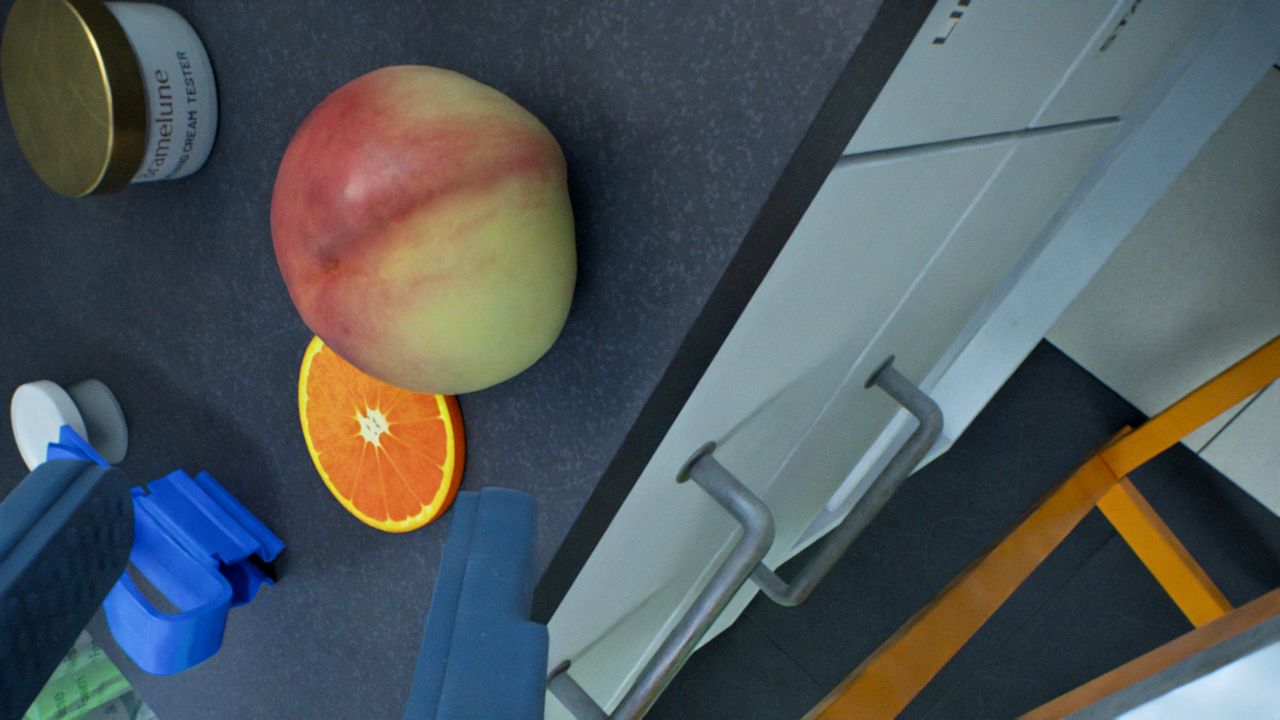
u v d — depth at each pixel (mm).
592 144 309
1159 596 1141
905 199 373
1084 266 999
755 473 500
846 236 356
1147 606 1151
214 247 424
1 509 147
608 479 350
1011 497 1202
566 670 497
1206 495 1086
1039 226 566
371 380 385
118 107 364
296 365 416
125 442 506
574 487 352
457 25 325
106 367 496
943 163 375
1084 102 454
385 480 396
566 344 336
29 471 570
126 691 754
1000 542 827
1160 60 498
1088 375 1117
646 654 622
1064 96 425
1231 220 1004
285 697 490
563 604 423
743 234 290
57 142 386
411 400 376
